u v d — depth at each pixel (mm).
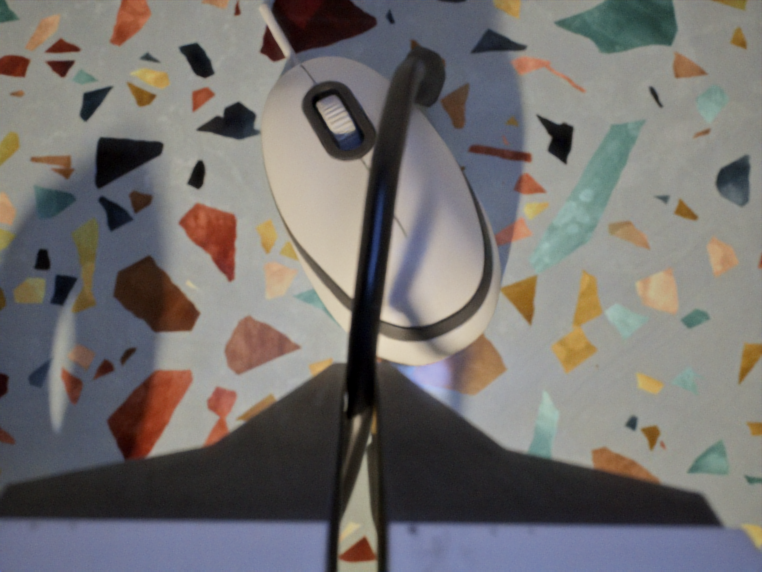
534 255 192
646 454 181
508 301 189
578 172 196
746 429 181
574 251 191
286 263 194
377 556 98
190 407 187
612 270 190
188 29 208
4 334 193
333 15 207
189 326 191
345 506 127
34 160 202
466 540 66
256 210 197
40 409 188
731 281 188
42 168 201
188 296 193
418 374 187
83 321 192
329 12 207
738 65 200
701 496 77
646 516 74
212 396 187
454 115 200
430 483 78
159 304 193
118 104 204
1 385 190
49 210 199
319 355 189
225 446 87
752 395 183
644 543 67
